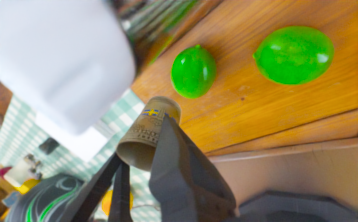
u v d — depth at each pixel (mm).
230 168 346
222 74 266
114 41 56
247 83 260
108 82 59
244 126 303
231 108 292
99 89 57
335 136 257
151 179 97
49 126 490
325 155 260
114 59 57
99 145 451
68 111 52
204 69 223
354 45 195
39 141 643
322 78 223
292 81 187
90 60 52
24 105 533
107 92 61
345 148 244
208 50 254
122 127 422
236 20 221
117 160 170
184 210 84
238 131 313
